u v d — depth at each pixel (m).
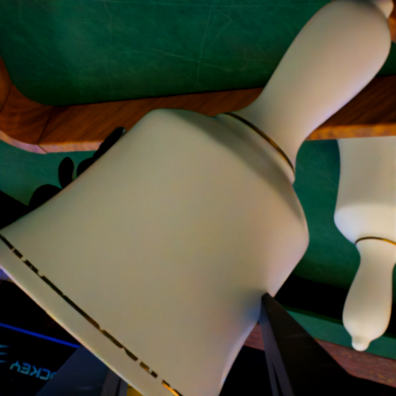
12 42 0.473
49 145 0.512
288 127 0.202
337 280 0.659
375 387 3.800
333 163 0.488
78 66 0.475
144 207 0.177
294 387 0.158
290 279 0.680
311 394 0.156
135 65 0.455
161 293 0.171
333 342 0.682
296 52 0.207
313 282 0.680
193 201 0.177
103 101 0.504
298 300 0.656
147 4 0.401
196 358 0.176
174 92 0.469
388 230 0.407
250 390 2.550
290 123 0.203
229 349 0.186
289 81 0.204
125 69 0.462
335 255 0.614
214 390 0.186
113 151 0.193
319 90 0.203
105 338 0.164
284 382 0.166
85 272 0.170
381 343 0.649
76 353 0.172
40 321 2.876
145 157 0.184
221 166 0.179
